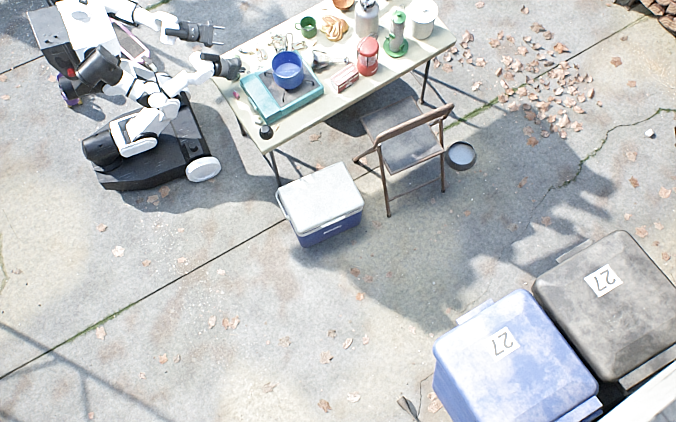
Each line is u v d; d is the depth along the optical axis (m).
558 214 4.030
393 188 4.101
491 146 4.200
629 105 4.293
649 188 4.086
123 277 3.911
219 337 3.777
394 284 3.879
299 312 3.823
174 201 4.082
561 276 2.899
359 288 3.872
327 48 3.621
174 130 4.046
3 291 3.890
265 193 4.096
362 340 3.763
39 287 3.896
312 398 3.652
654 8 4.357
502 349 2.780
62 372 3.722
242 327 3.796
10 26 4.543
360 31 3.585
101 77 2.981
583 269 2.906
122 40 4.422
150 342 3.772
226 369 3.713
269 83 3.455
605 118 4.262
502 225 4.007
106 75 2.979
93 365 3.732
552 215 4.028
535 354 2.773
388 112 3.776
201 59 3.169
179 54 4.466
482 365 2.758
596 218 4.019
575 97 4.319
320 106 3.492
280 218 4.035
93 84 2.987
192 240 3.989
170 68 4.427
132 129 3.875
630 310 2.839
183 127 4.048
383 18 3.688
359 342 3.759
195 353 3.747
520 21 4.536
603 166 4.142
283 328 3.791
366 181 4.120
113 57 3.010
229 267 3.925
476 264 3.919
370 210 4.049
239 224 4.023
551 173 4.128
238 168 4.159
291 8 4.595
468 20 4.545
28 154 4.203
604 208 4.041
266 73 3.442
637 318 2.826
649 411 0.740
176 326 3.803
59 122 4.284
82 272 3.925
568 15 4.546
